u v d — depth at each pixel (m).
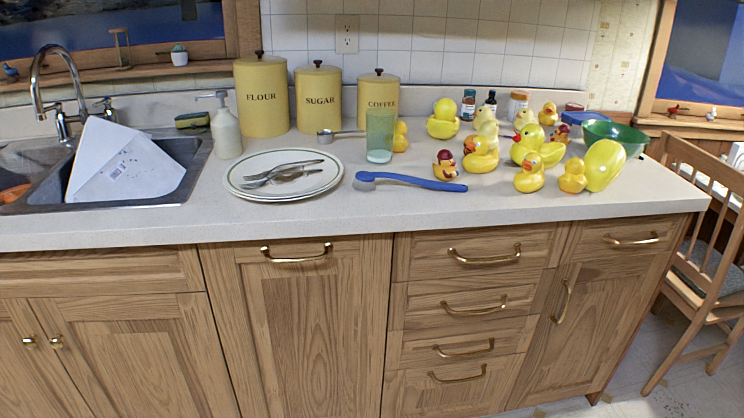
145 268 0.810
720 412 1.319
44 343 0.872
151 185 0.969
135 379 0.972
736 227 1.035
